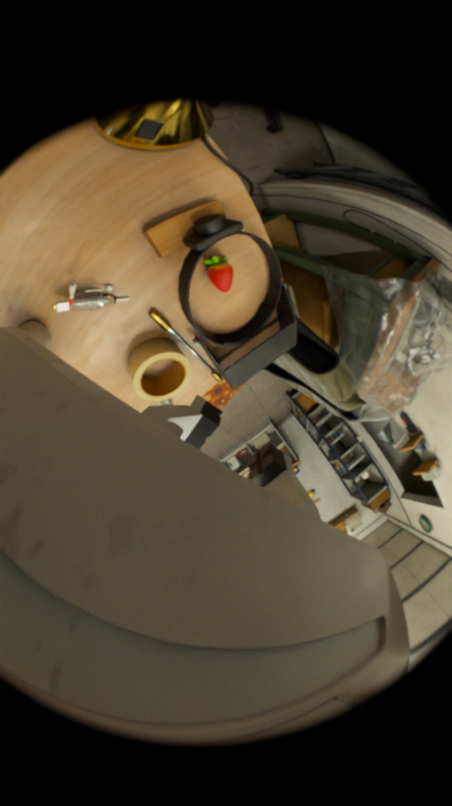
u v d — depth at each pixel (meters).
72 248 0.112
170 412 0.061
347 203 0.212
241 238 0.175
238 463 3.246
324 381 0.383
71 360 0.221
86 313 0.183
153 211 0.115
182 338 0.285
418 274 0.152
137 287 0.189
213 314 0.271
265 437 3.074
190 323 0.243
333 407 0.503
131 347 0.256
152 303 0.216
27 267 0.097
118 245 0.135
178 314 0.247
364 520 2.108
